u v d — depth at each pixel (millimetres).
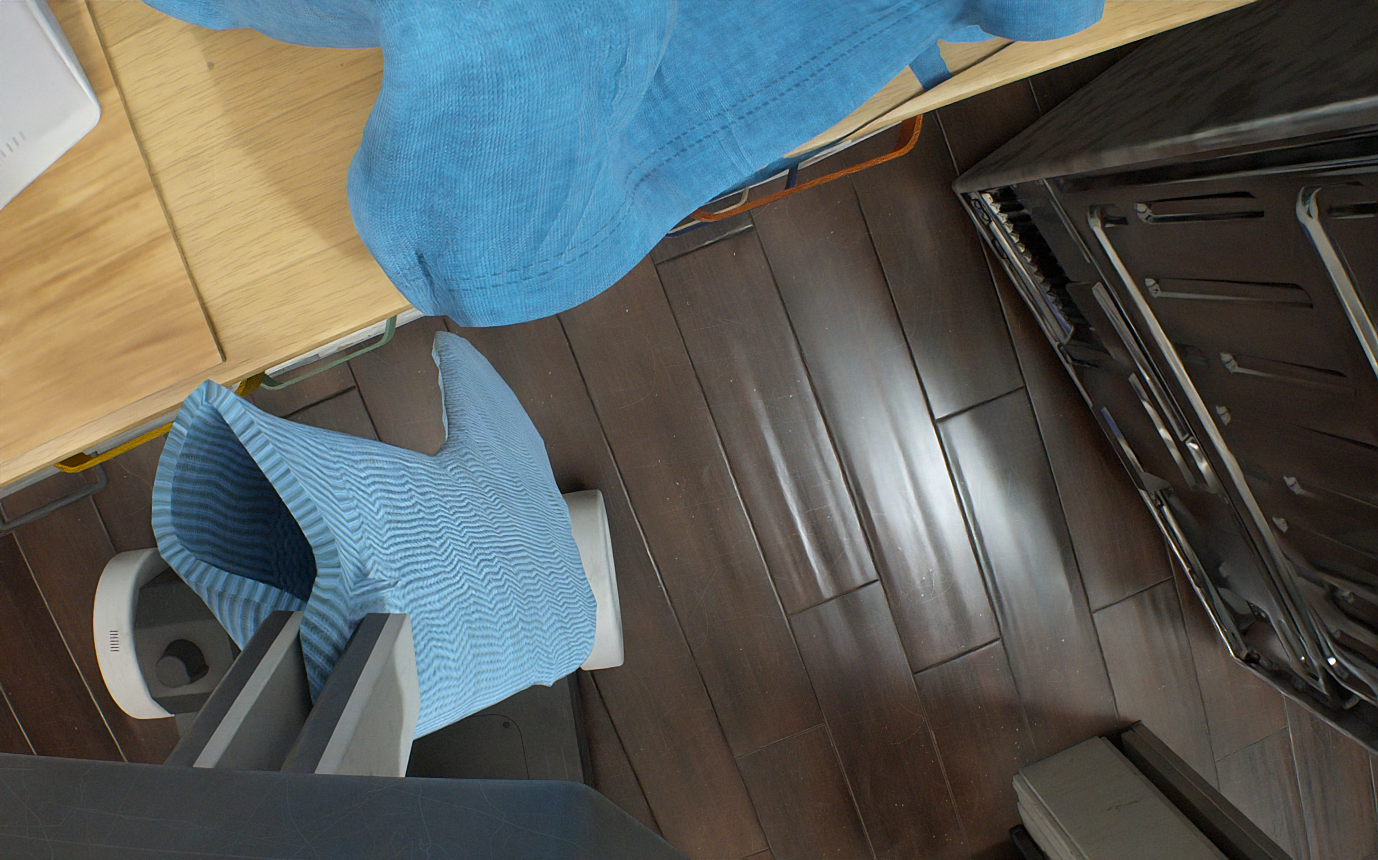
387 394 1251
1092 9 272
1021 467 1305
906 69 304
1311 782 1414
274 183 301
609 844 112
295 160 300
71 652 1288
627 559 1300
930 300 1263
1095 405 1202
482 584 272
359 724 146
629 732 1340
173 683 1043
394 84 221
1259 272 711
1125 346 1034
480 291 265
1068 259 1056
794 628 1326
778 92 297
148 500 1259
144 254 300
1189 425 1034
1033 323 1274
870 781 1369
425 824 110
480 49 219
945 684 1350
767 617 1322
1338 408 719
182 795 112
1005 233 1180
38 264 298
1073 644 1351
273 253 304
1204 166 708
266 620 175
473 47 220
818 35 293
